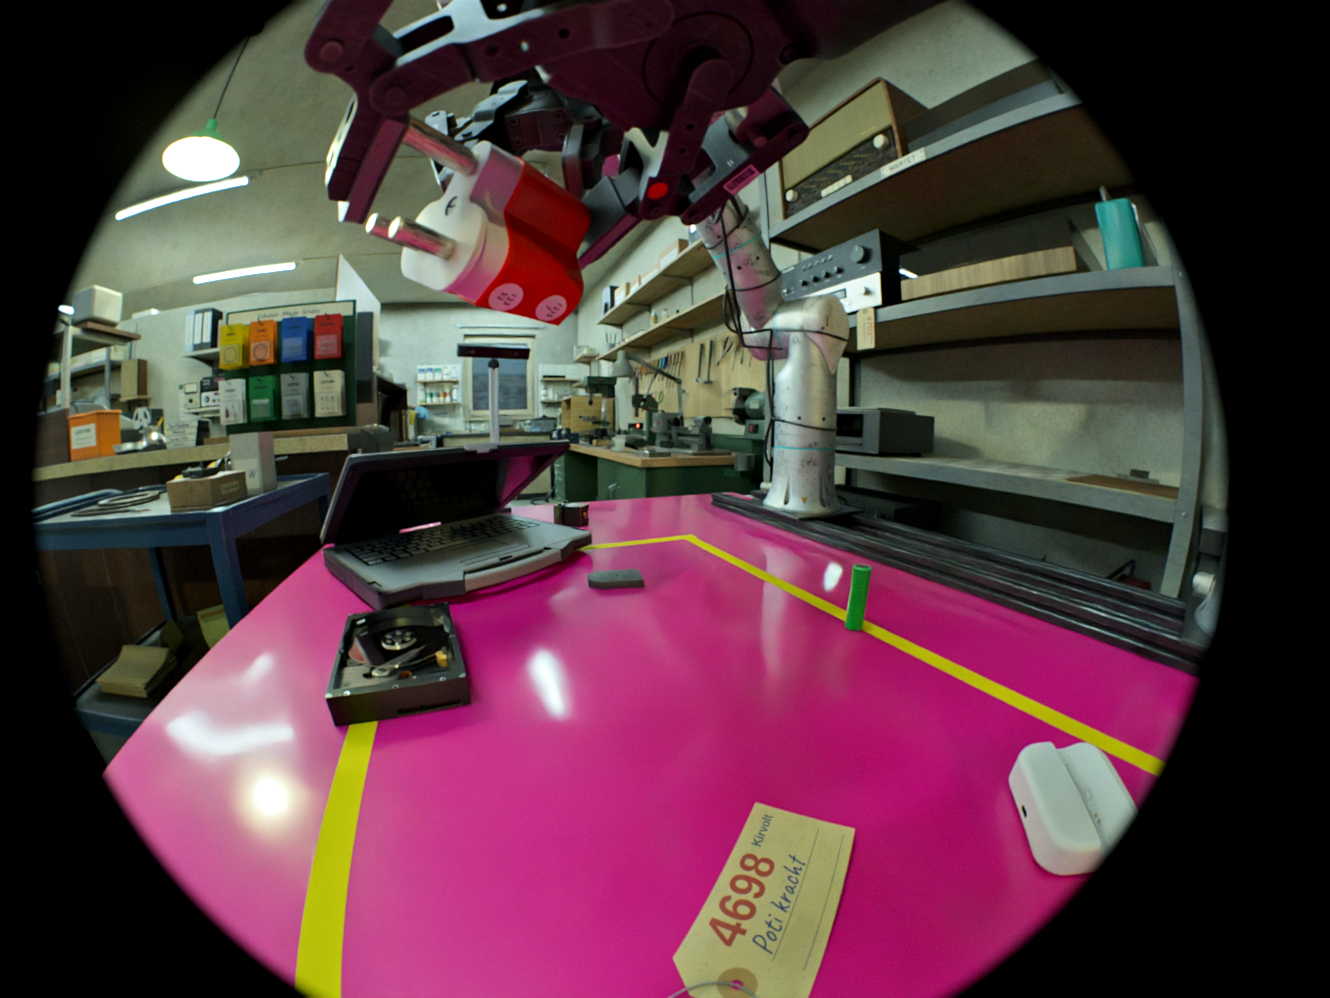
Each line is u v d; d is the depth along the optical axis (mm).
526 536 630
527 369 5817
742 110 107
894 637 361
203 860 102
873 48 1018
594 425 4349
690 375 2777
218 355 2272
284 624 368
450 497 630
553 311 140
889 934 104
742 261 717
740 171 125
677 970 105
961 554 557
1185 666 176
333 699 233
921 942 94
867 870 140
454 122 172
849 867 144
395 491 517
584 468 3738
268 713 231
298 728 224
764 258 718
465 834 170
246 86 969
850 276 1009
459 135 151
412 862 147
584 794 204
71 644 623
